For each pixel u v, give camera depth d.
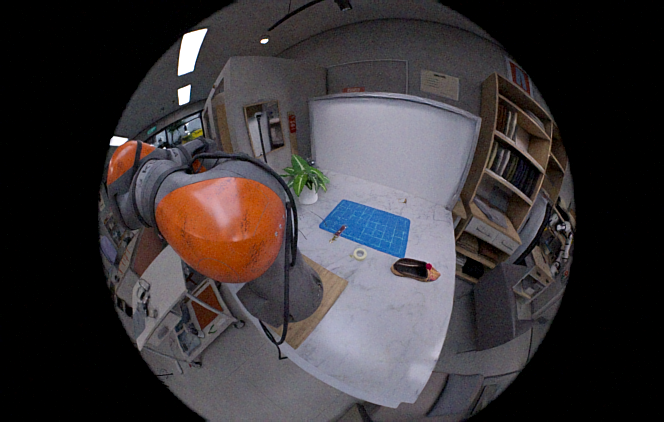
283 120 1.200
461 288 1.095
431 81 0.724
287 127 1.287
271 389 0.441
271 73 0.755
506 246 0.587
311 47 0.962
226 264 0.109
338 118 0.944
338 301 0.430
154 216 0.074
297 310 0.333
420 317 0.353
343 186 1.052
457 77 0.499
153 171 0.072
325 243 0.633
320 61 1.120
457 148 0.590
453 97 0.696
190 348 0.333
